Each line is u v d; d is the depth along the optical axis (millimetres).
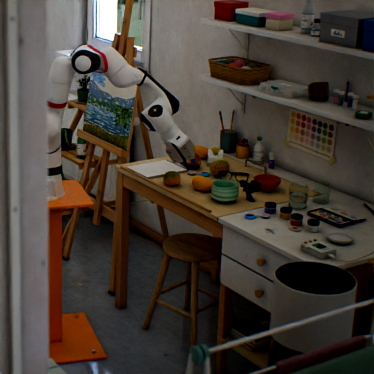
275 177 4010
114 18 5992
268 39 4268
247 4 4262
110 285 4701
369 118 3569
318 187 4019
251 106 4443
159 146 5218
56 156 3922
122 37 4639
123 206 4371
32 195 1417
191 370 1915
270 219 3641
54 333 4165
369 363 2094
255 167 4307
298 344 2590
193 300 4085
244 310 4509
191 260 4060
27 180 1405
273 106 4300
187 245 4183
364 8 3723
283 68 4203
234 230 3607
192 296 4087
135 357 4068
